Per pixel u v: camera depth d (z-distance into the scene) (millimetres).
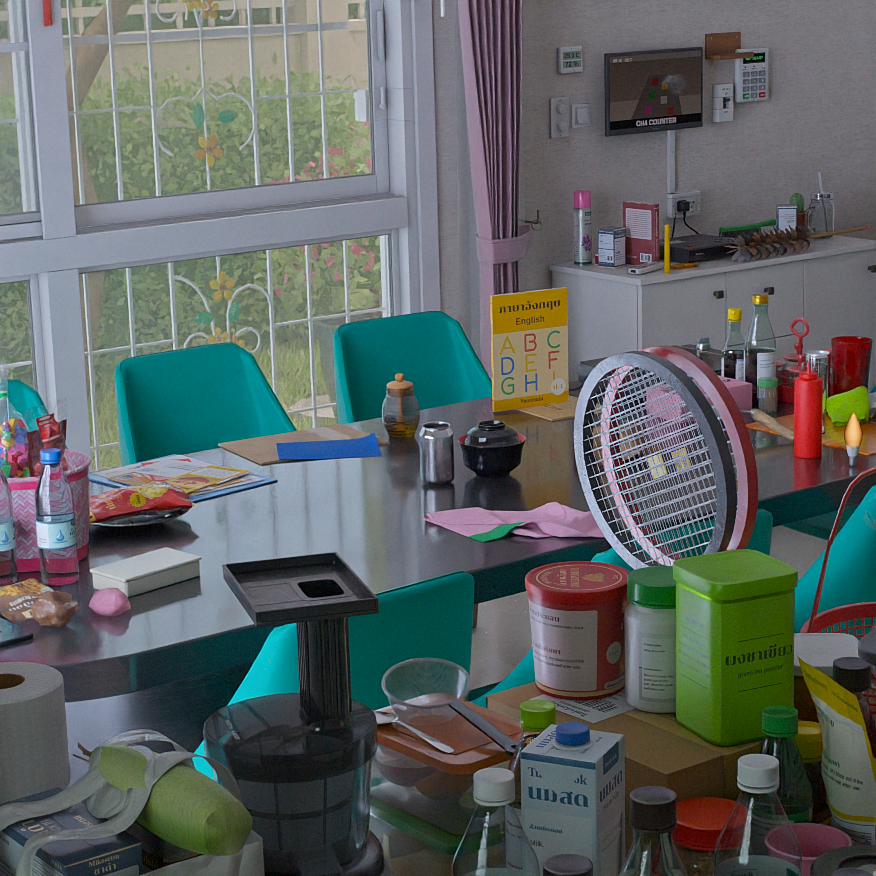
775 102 6908
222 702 3639
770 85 6881
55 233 5433
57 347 5494
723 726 2032
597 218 6533
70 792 1669
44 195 5397
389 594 3051
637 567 2339
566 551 3636
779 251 6554
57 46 5349
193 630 3251
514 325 4643
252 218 5782
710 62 6706
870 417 4476
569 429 4499
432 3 6025
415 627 3093
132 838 1594
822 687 1959
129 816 1591
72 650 3175
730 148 6822
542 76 6309
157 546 3711
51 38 5335
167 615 3328
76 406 5556
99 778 1665
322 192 6010
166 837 1587
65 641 3217
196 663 3219
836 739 1942
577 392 4859
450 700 2151
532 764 1849
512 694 2196
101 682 3136
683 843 1928
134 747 1659
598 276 6249
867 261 6682
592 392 2342
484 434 4087
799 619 3761
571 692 2168
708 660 2028
